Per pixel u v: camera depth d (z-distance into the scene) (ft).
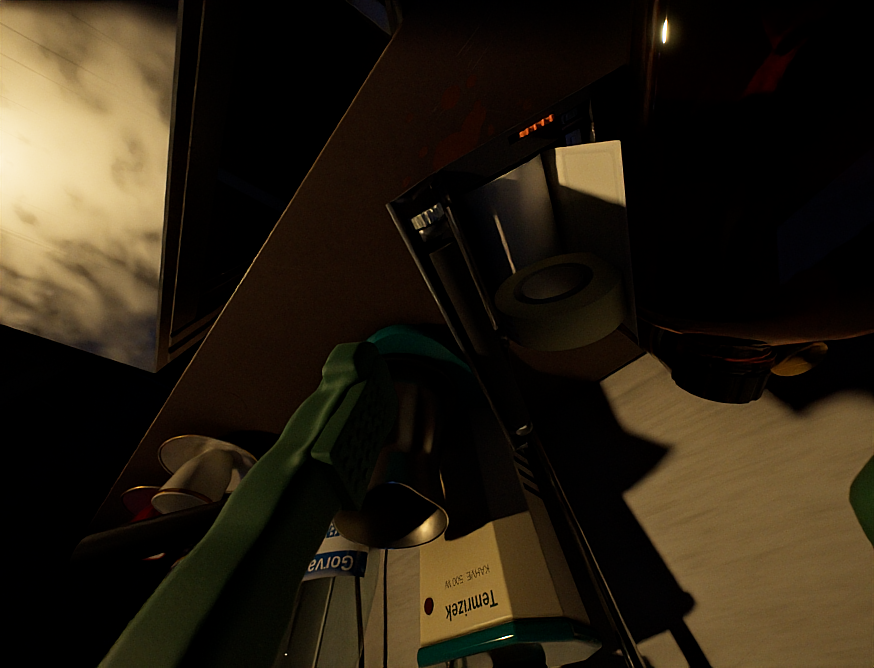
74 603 4.594
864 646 0.375
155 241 0.656
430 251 0.237
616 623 0.476
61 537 4.919
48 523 4.920
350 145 0.539
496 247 0.482
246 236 3.095
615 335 0.789
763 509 0.505
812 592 0.424
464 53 0.473
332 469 0.189
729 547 0.507
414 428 0.610
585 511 0.709
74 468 5.269
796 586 0.437
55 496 5.160
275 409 0.917
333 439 0.194
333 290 0.698
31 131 0.541
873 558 0.406
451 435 0.832
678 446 0.648
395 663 0.839
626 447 0.726
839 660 0.382
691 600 0.504
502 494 0.620
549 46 0.471
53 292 0.717
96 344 0.804
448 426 0.869
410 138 0.535
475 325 0.264
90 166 0.574
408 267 0.671
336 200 0.590
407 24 0.454
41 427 4.198
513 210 0.435
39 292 0.717
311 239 0.631
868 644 0.374
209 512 0.496
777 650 0.418
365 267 0.668
